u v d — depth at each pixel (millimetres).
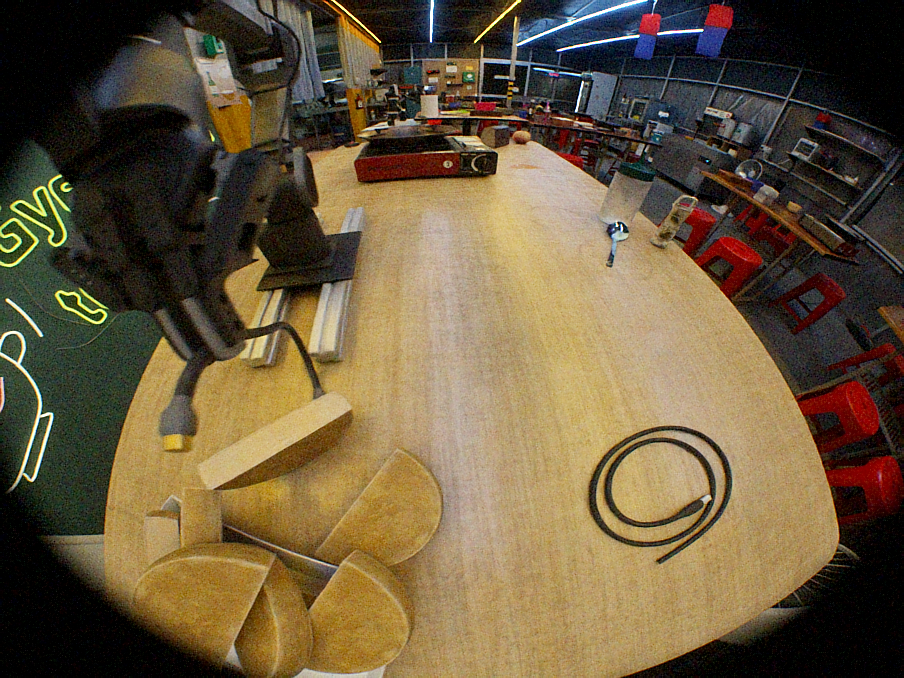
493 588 144
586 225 504
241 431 229
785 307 1258
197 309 87
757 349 306
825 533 106
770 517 149
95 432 413
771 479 180
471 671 78
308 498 193
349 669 53
